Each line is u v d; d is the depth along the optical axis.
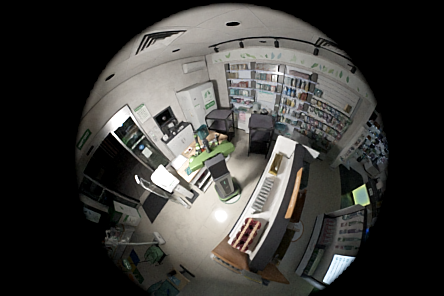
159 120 5.649
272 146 2.958
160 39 0.288
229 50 1.595
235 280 0.984
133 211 1.664
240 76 2.205
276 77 1.612
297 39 0.447
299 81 1.379
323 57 0.635
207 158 1.006
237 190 1.999
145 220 1.799
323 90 1.232
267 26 0.341
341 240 0.529
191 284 0.861
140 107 1.397
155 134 2.094
